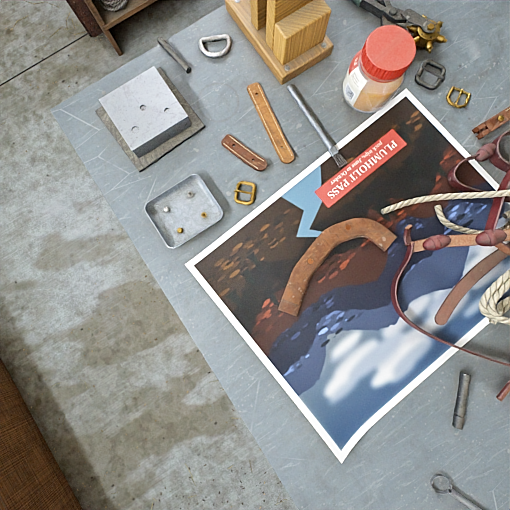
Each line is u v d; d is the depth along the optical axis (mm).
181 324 1357
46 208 1428
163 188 441
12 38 1527
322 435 388
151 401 1324
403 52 367
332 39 461
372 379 406
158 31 1515
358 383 405
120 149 449
